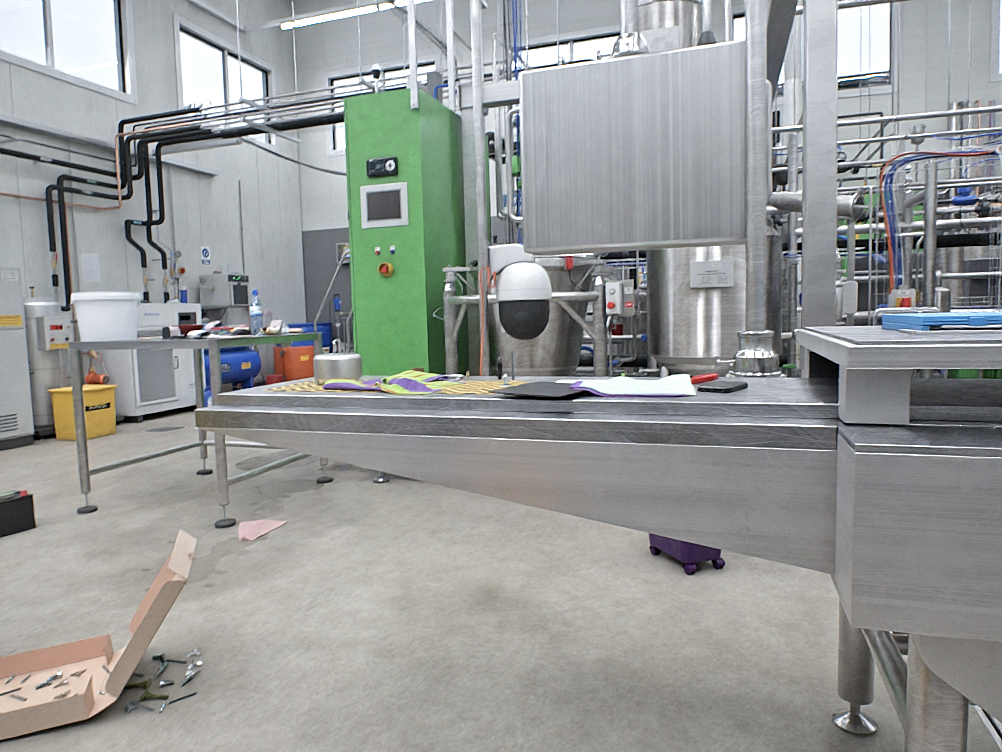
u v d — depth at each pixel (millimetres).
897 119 4593
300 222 10566
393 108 3887
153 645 2099
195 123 6621
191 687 1852
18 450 5432
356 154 3989
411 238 3921
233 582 2593
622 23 1783
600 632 2113
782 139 8288
